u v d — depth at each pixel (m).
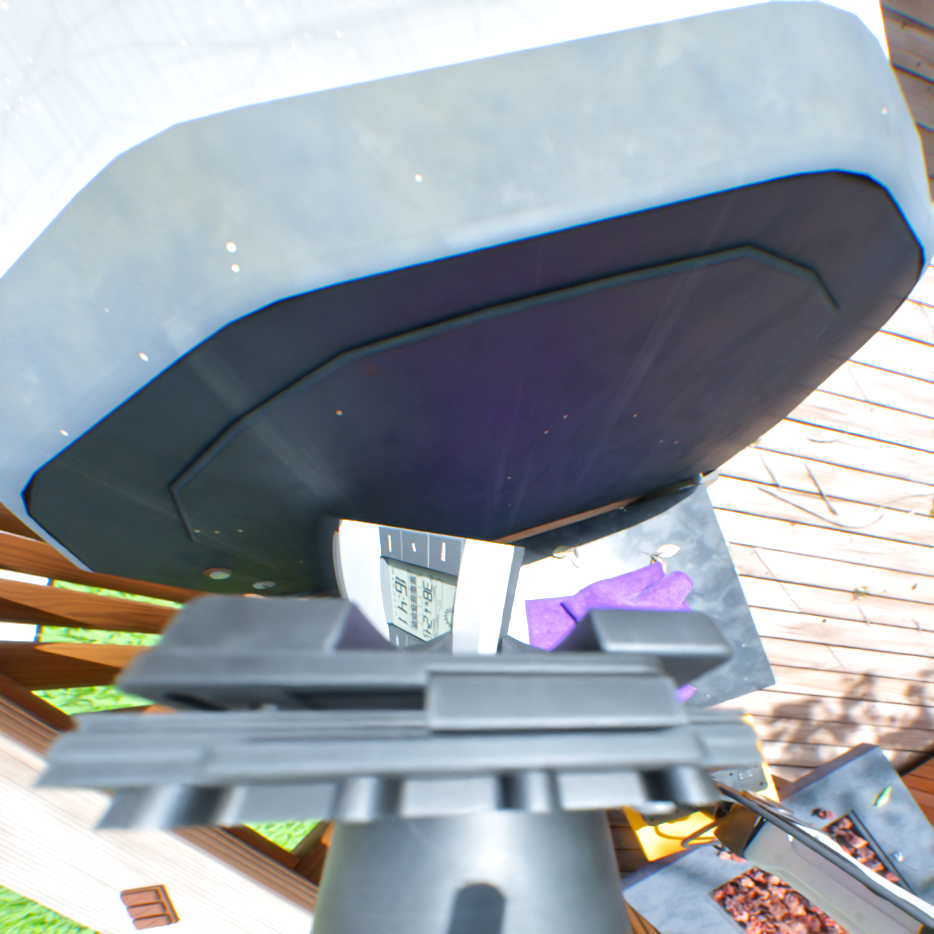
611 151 0.089
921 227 0.132
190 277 0.085
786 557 1.336
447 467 0.182
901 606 1.444
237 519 0.169
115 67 0.077
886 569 1.415
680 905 0.781
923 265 0.160
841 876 0.231
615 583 0.362
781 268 0.127
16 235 0.090
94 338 0.093
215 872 0.281
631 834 1.507
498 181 0.087
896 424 1.285
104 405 0.101
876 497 1.333
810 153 0.096
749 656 0.403
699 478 0.355
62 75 0.078
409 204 0.085
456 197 0.086
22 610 0.407
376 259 0.088
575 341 0.129
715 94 0.089
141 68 0.077
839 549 1.358
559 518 0.329
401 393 0.127
